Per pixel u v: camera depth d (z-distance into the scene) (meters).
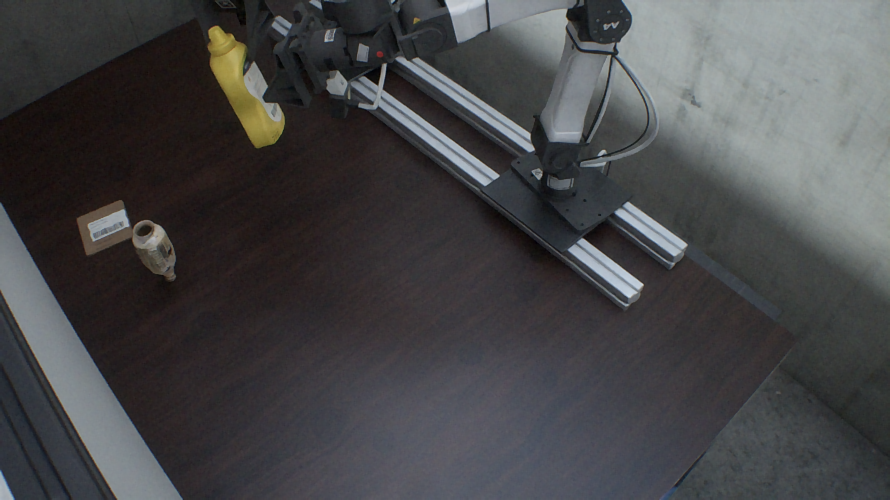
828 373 1.896
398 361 1.106
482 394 1.068
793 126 1.577
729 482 1.841
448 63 2.592
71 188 1.359
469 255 1.230
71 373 0.706
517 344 1.120
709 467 1.870
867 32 1.305
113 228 1.284
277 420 1.048
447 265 1.218
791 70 1.500
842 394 1.890
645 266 1.207
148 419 1.050
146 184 1.358
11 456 0.256
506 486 0.979
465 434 1.029
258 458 1.011
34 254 1.257
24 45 1.591
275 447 1.021
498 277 1.200
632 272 1.200
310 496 0.975
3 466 0.254
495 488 0.977
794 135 1.588
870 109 1.392
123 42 1.776
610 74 1.008
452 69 2.593
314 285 1.199
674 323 1.135
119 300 1.188
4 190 1.364
